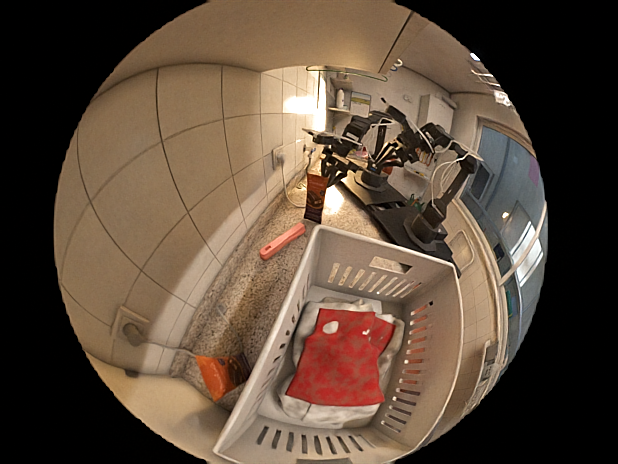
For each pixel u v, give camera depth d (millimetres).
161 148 107
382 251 222
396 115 180
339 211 619
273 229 531
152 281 135
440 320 141
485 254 344
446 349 77
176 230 190
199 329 244
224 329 273
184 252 217
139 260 109
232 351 233
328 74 662
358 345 187
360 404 90
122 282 67
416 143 205
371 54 60
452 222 896
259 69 166
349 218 589
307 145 794
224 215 324
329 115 1160
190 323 224
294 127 534
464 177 226
